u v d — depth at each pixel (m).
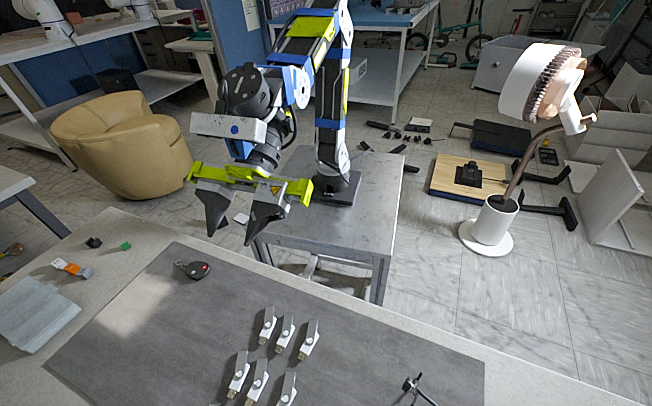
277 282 0.606
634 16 2.951
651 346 1.121
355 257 0.664
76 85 3.266
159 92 3.078
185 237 0.727
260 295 0.585
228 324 0.543
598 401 0.421
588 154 1.986
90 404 0.459
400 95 3.166
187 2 3.805
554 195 1.802
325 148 0.682
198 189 0.382
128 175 1.744
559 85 0.967
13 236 1.830
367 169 0.865
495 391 0.438
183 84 3.232
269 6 2.453
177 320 0.555
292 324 0.533
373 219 0.704
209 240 1.696
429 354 0.481
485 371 0.459
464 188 1.804
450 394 0.436
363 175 0.843
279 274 0.624
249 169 0.360
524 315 1.244
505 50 2.750
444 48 4.463
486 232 1.463
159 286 0.617
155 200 2.019
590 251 1.470
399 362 0.474
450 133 2.393
